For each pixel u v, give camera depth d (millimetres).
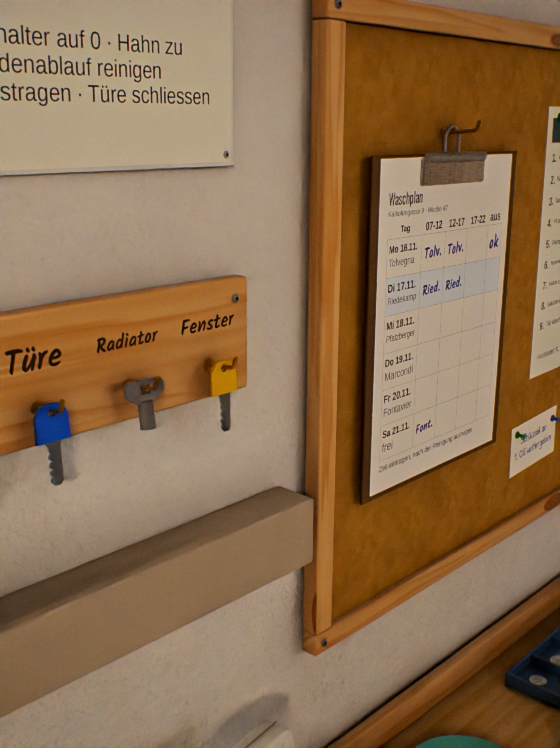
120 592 588
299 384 745
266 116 660
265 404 720
